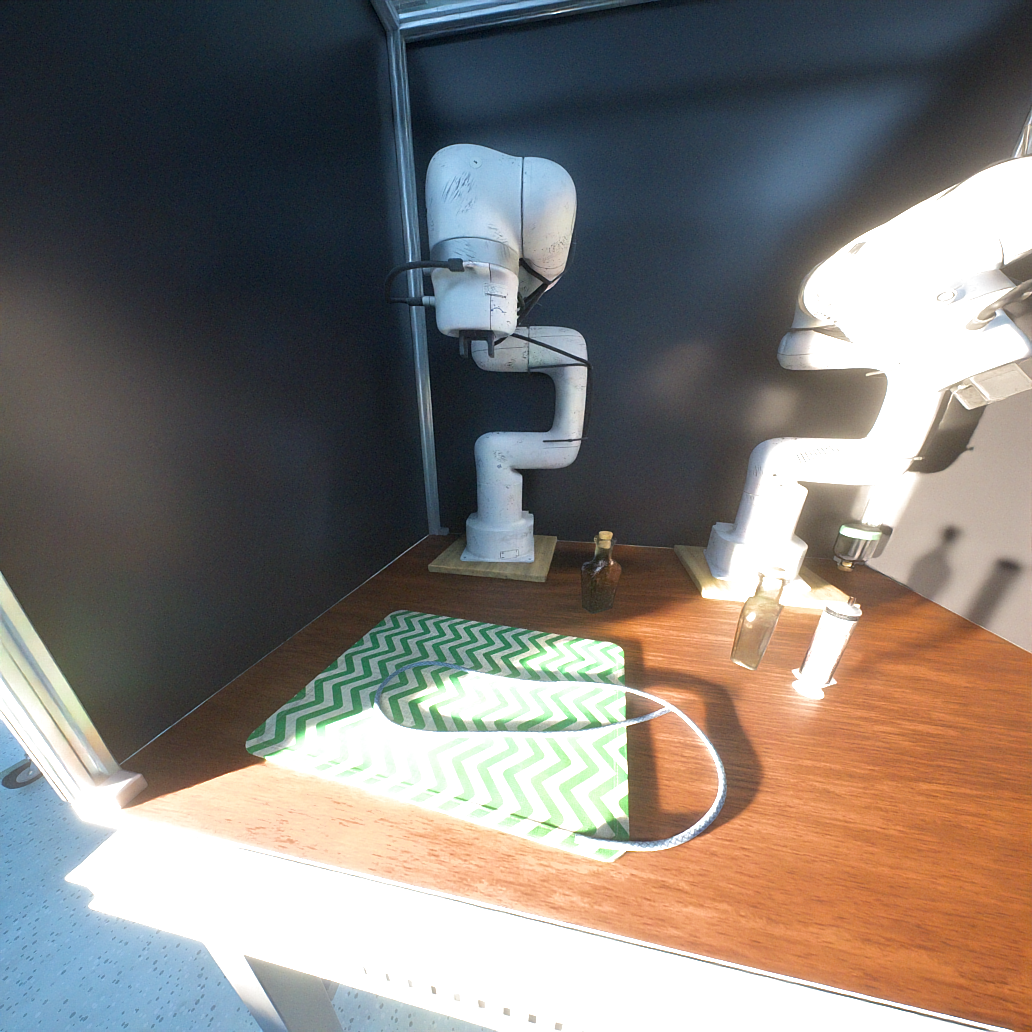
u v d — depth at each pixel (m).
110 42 0.227
